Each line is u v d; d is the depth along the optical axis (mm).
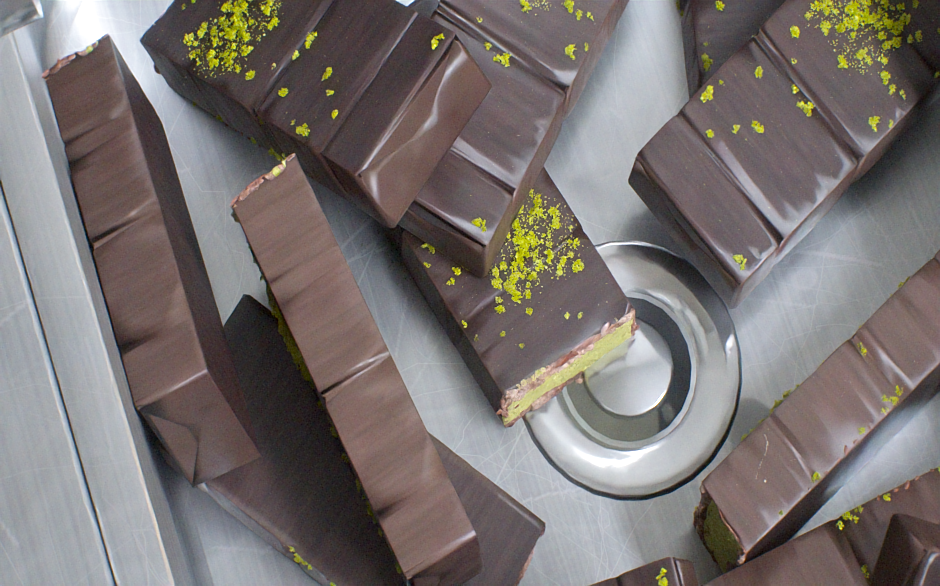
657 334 756
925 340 713
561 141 773
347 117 701
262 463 724
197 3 753
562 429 750
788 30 736
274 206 696
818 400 708
